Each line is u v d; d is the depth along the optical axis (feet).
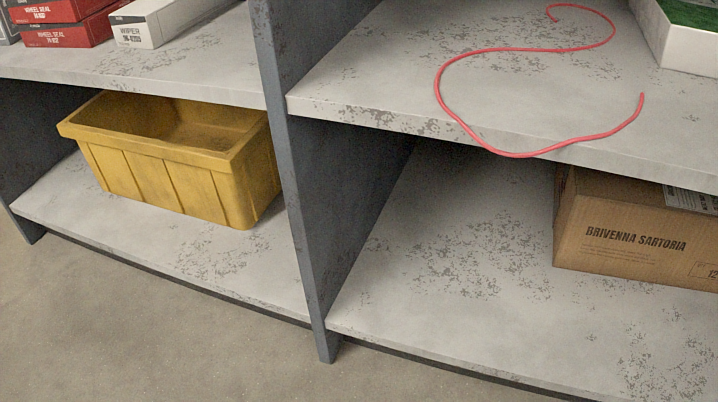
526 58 1.525
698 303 2.040
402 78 1.448
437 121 1.273
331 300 2.204
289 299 2.269
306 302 2.093
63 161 3.300
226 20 1.959
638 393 1.749
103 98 2.858
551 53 1.551
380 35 1.712
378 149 2.398
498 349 1.989
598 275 2.239
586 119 1.235
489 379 2.264
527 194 2.722
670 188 1.958
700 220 1.843
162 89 1.592
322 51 1.579
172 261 2.490
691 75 1.425
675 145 1.130
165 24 1.797
